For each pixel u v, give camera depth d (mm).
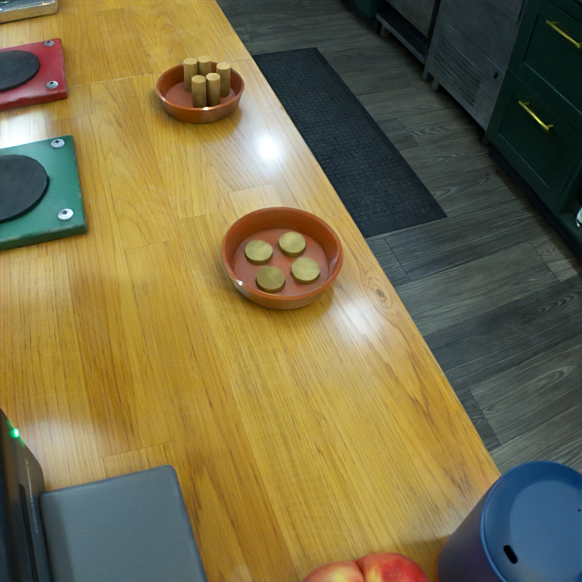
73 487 363
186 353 503
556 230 1927
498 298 1717
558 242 1894
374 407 468
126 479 370
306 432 451
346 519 397
